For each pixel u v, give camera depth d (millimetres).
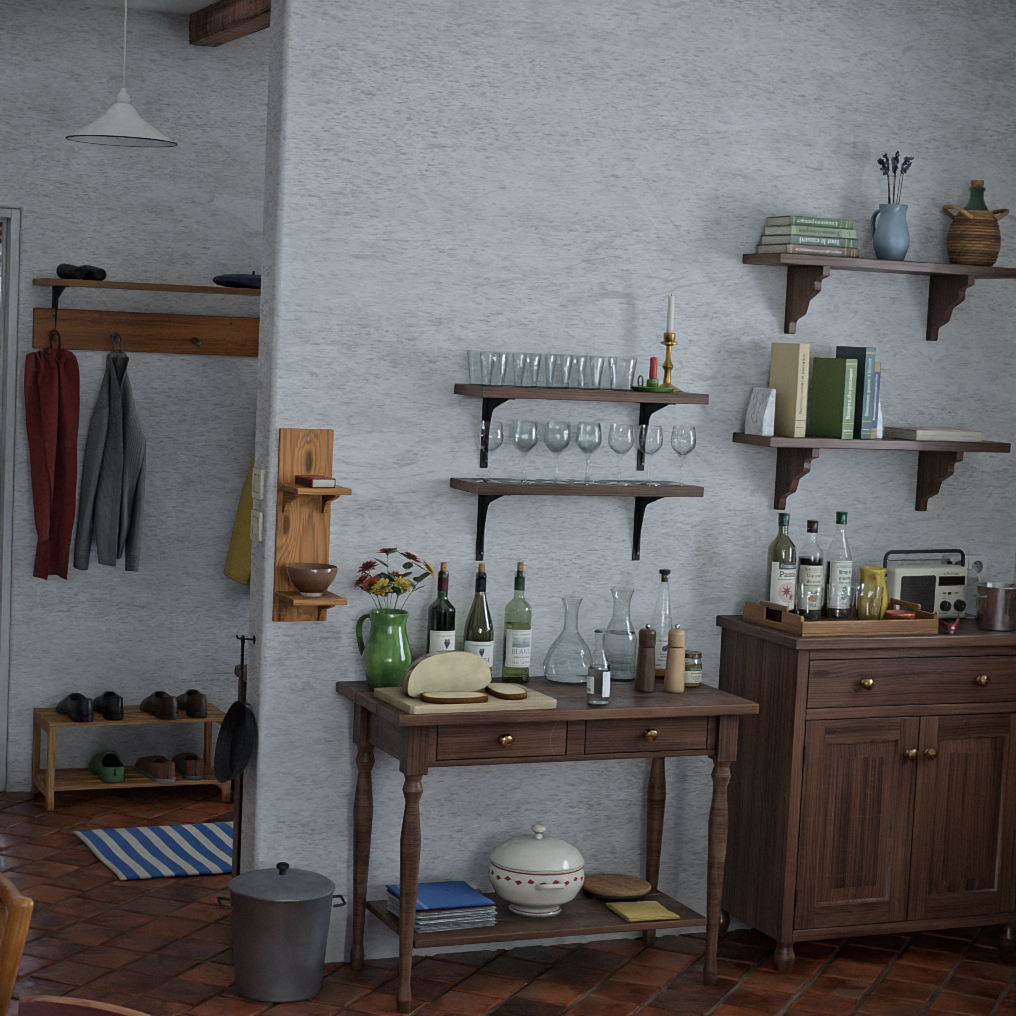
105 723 7094
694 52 5676
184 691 7509
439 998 5265
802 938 5597
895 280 6002
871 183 5938
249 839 5451
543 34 5496
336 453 5384
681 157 5692
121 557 7369
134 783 7155
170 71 7269
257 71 7391
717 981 5509
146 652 7439
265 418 5348
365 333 5383
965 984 5580
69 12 7112
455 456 5516
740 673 5785
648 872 5779
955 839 5767
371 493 5432
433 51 5380
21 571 7235
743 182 5775
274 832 5419
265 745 5386
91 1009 2706
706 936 5472
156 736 7484
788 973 5610
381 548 5458
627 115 5616
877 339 5998
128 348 7285
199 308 7392
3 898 2904
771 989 5463
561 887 5307
